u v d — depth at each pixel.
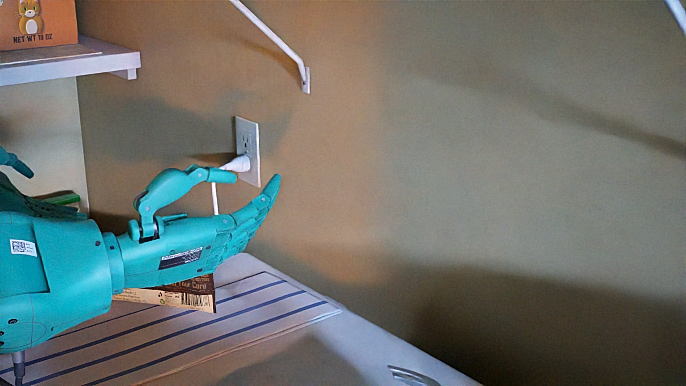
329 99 1.426
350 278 1.477
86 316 0.779
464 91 1.189
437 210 1.277
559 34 1.050
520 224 1.157
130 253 0.792
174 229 0.806
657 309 1.018
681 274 0.985
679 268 0.985
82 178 2.304
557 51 1.057
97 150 2.213
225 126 1.700
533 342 1.180
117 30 1.990
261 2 1.523
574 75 1.045
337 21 1.371
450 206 1.254
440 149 1.247
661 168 0.978
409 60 1.262
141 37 1.904
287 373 1.174
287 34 1.482
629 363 1.064
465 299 1.267
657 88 0.963
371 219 1.401
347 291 1.491
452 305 1.291
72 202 2.183
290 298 1.374
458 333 1.293
